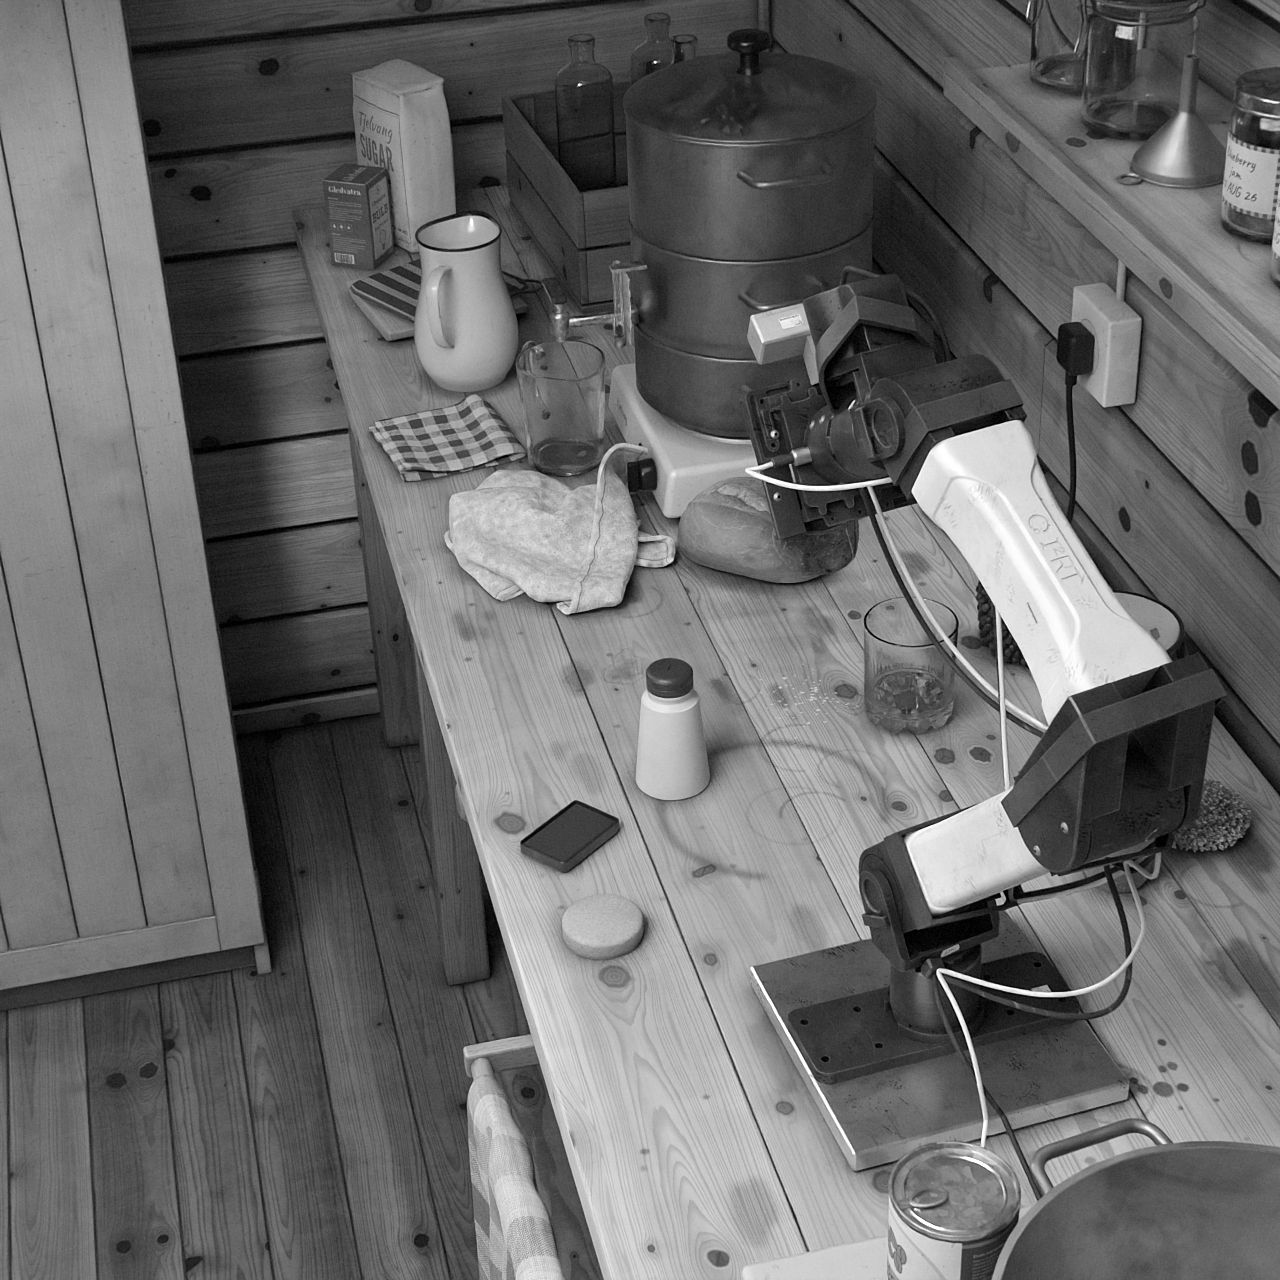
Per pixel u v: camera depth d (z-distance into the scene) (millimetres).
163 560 2626
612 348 2651
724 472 2268
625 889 1814
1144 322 2055
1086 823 1313
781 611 2156
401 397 2562
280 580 3336
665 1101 1613
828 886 1809
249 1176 2679
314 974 2977
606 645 2116
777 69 2204
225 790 2802
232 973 2990
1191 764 1331
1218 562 1981
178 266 3066
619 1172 1558
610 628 2141
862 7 2693
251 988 2958
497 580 2202
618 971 1732
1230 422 1917
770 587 2193
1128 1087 1593
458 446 2441
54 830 2778
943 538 2261
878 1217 1516
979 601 2055
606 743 1985
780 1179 1550
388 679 3339
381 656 3317
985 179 2387
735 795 1915
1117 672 1301
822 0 2841
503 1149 1664
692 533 2193
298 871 3160
